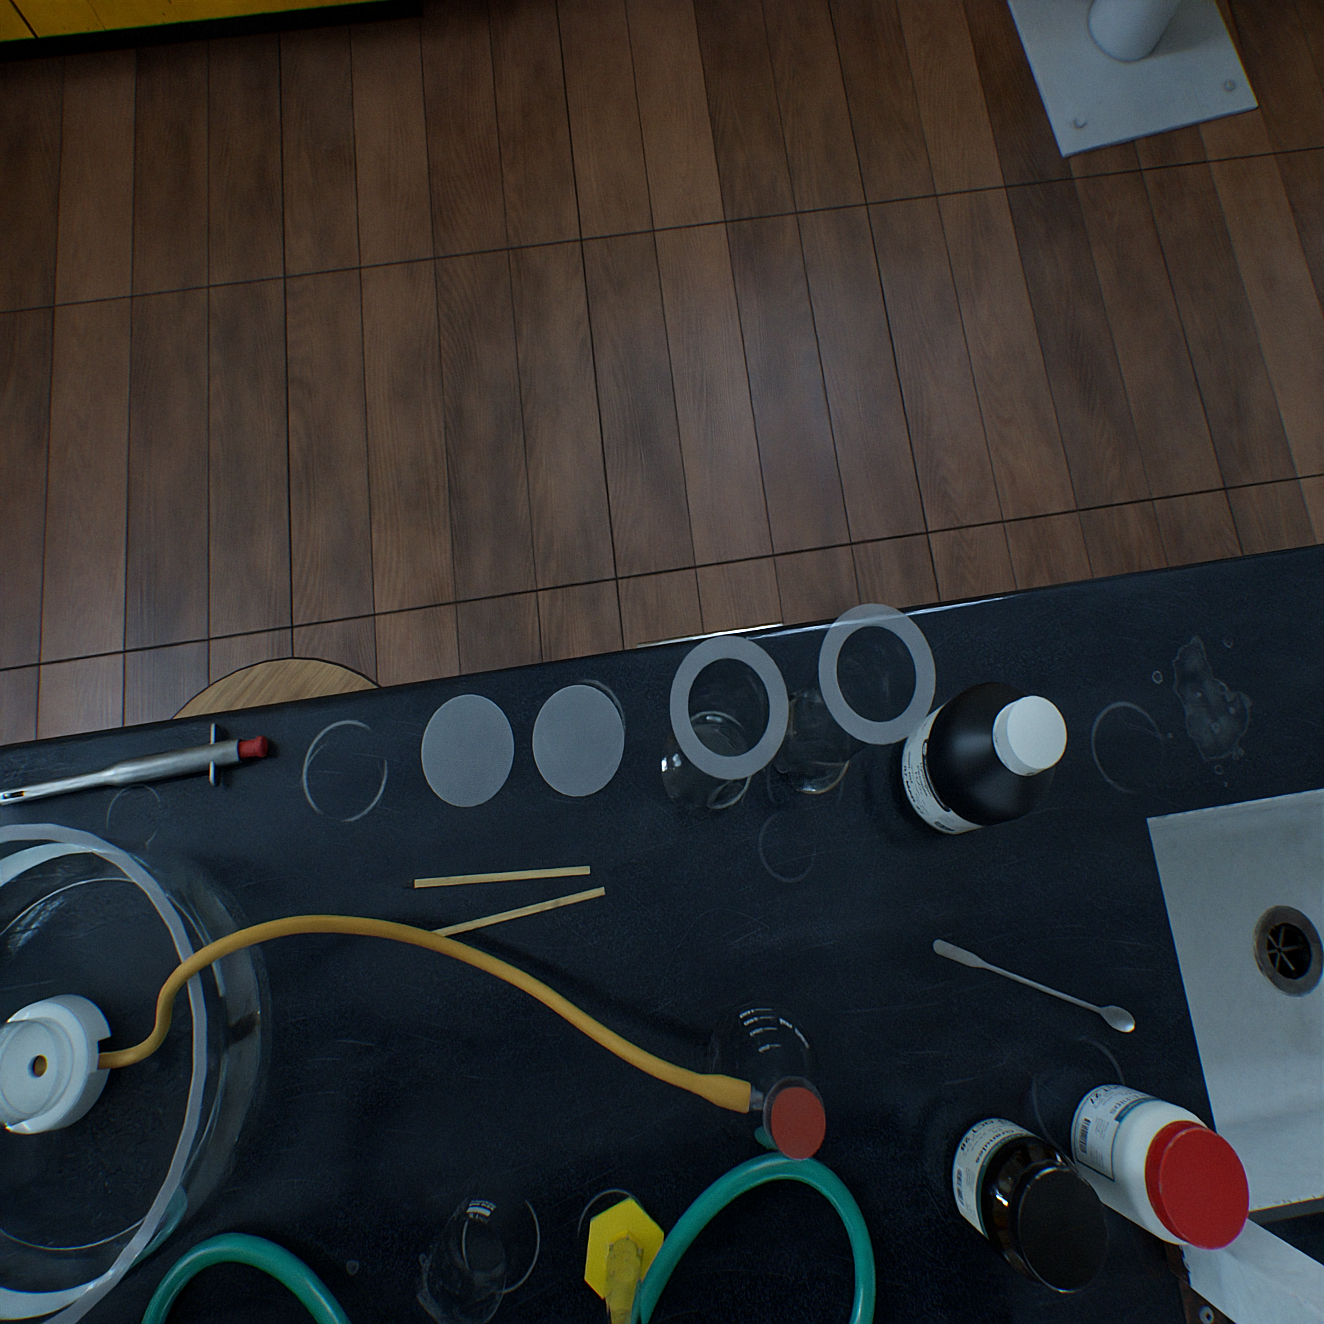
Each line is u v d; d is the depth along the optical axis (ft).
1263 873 2.863
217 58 5.855
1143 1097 1.934
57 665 4.954
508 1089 2.068
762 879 2.184
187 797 2.196
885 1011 2.123
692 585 5.139
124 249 5.531
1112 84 5.922
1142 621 2.350
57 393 5.310
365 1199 2.011
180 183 5.643
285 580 5.090
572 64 5.908
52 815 2.180
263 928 1.747
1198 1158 1.750
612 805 2.215
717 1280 1.991
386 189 5.667
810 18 6.034
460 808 2.205
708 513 5.237
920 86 5.933
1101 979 2.150
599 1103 2.065
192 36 5.834
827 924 2.164
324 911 2.145
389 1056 2.077
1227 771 2.268
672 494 5.258
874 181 5.763
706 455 5.317
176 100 5.777
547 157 5.746
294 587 5.084
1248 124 5.927
